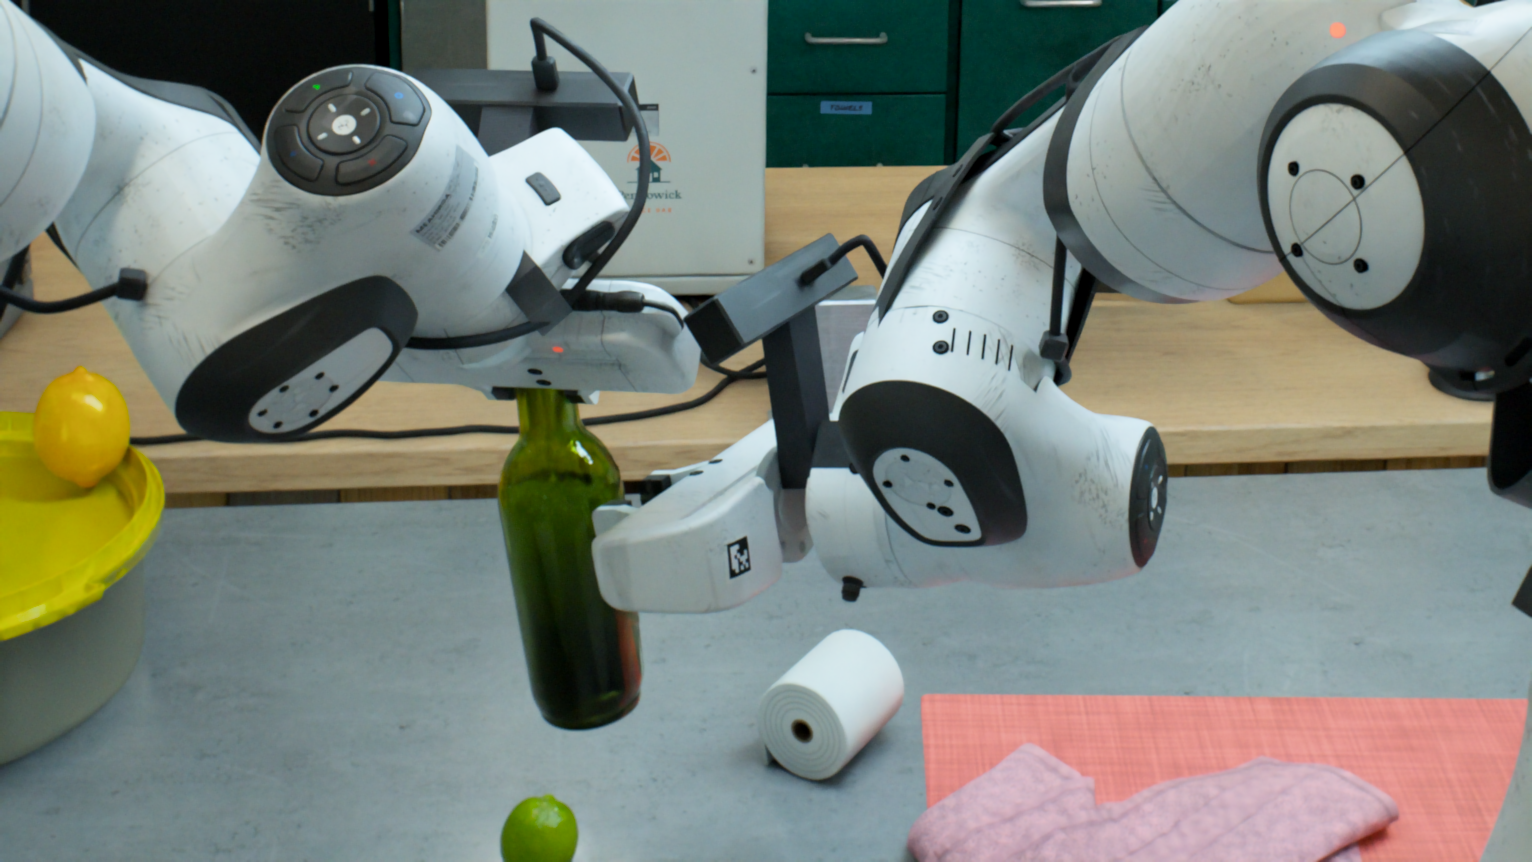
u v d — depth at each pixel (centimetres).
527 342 115.4
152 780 151.2
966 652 169.7
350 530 184.7
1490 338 71.8
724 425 201.3
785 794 151.9
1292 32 82.1
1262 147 76.2
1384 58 72.8
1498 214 70.2
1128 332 224.1
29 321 218.3
